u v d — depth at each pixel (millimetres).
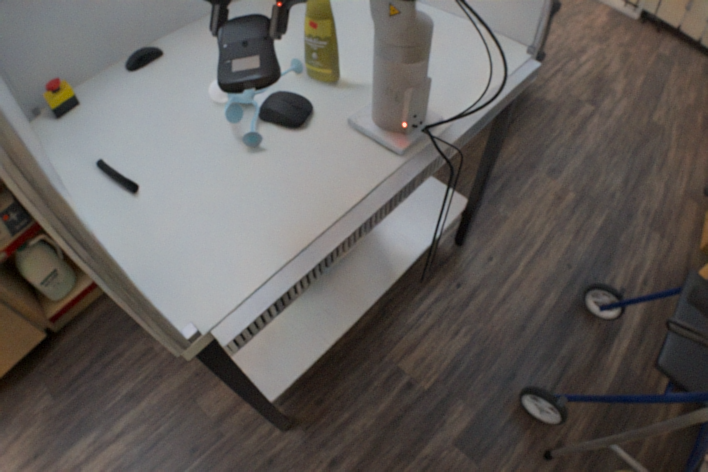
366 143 706
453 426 1229
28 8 664
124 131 760
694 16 2674
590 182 1813
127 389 1312
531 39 895
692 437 1088
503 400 1266
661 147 1979
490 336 1401
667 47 2797
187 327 500
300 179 661
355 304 1242
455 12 1002
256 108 737
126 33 907
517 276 1535
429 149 699
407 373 1340
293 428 1245
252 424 1252
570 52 2552
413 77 601
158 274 566
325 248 588
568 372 1302
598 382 1268
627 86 2335
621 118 2118
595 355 1328
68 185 681
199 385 1327
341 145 704
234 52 410
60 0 714
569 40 2666
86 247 300
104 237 607
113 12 841
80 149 739
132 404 1281
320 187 650
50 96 780
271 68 403
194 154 706
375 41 581
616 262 1550
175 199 647
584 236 1632
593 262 1556
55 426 1213
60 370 1341
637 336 1353
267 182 660
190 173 679
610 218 1685
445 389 1302
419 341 1404
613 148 1959
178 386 1324
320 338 1182
